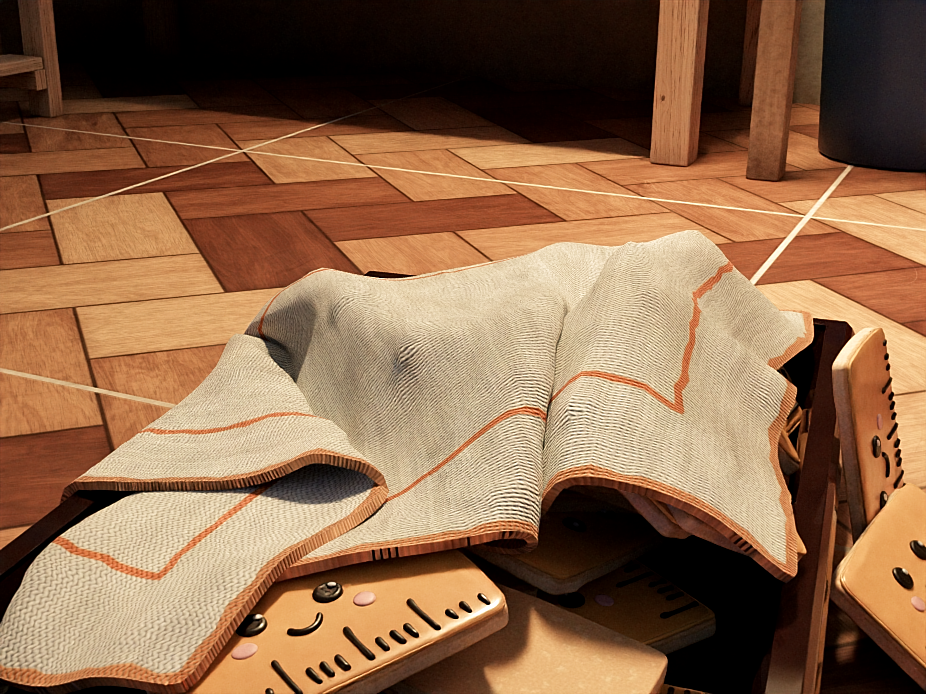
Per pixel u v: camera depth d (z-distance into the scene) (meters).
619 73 1.754
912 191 1.226
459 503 0.418
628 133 1.473
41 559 0.432
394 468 0.471
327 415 0.536
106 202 1.151
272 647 0.374
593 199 1.184
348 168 1.290
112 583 0.423
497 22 1.804
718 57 1.692
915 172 1.301
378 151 1.367
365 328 0.534
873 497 0.542
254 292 0.919
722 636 0.453
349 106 1.612
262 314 0.636
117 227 1.075
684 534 0.434
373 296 0.556
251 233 1.063
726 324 0.583
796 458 0.528
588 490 0.463
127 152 1.345
